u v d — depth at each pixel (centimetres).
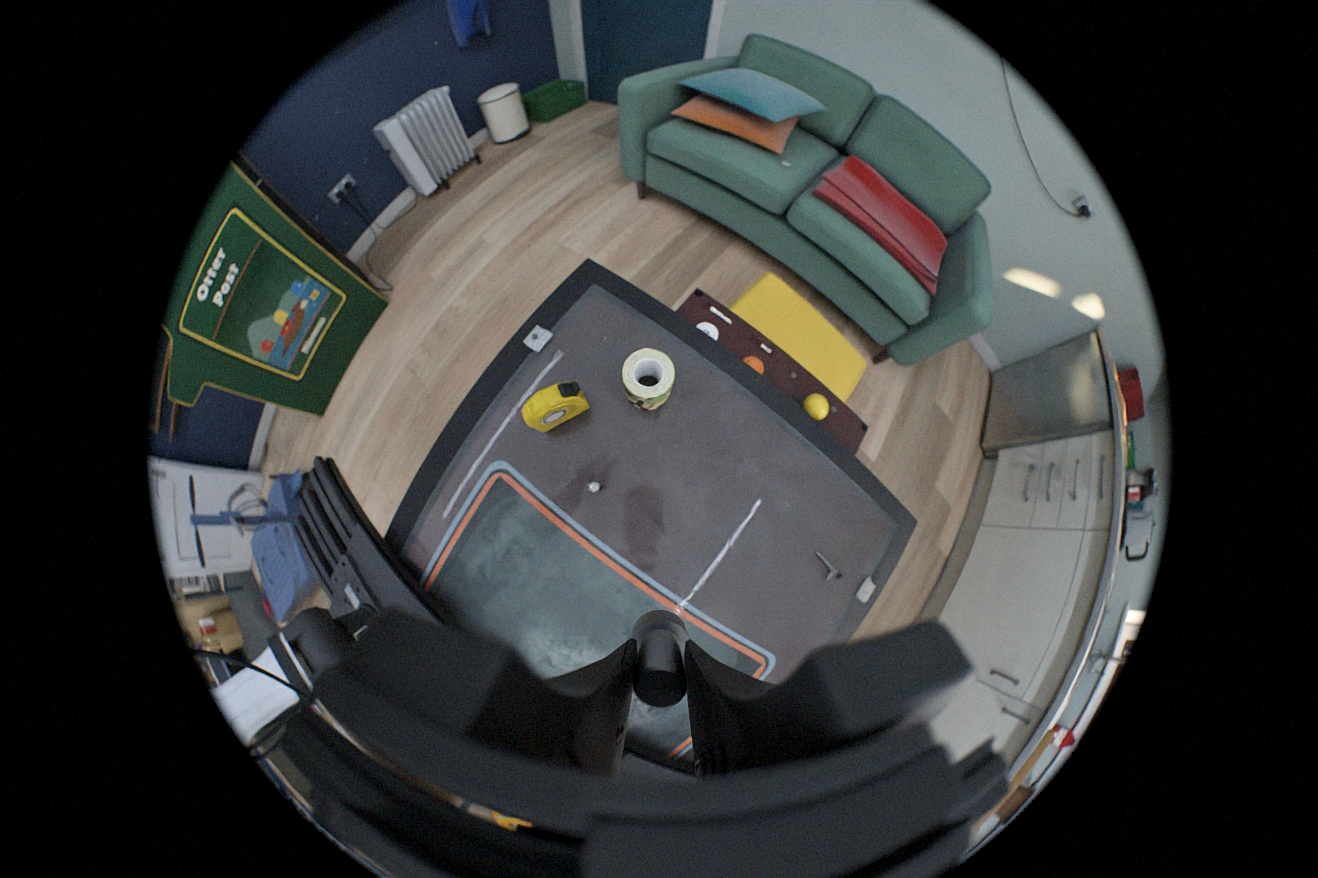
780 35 42.5
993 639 49.8
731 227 94.0
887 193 64.6
